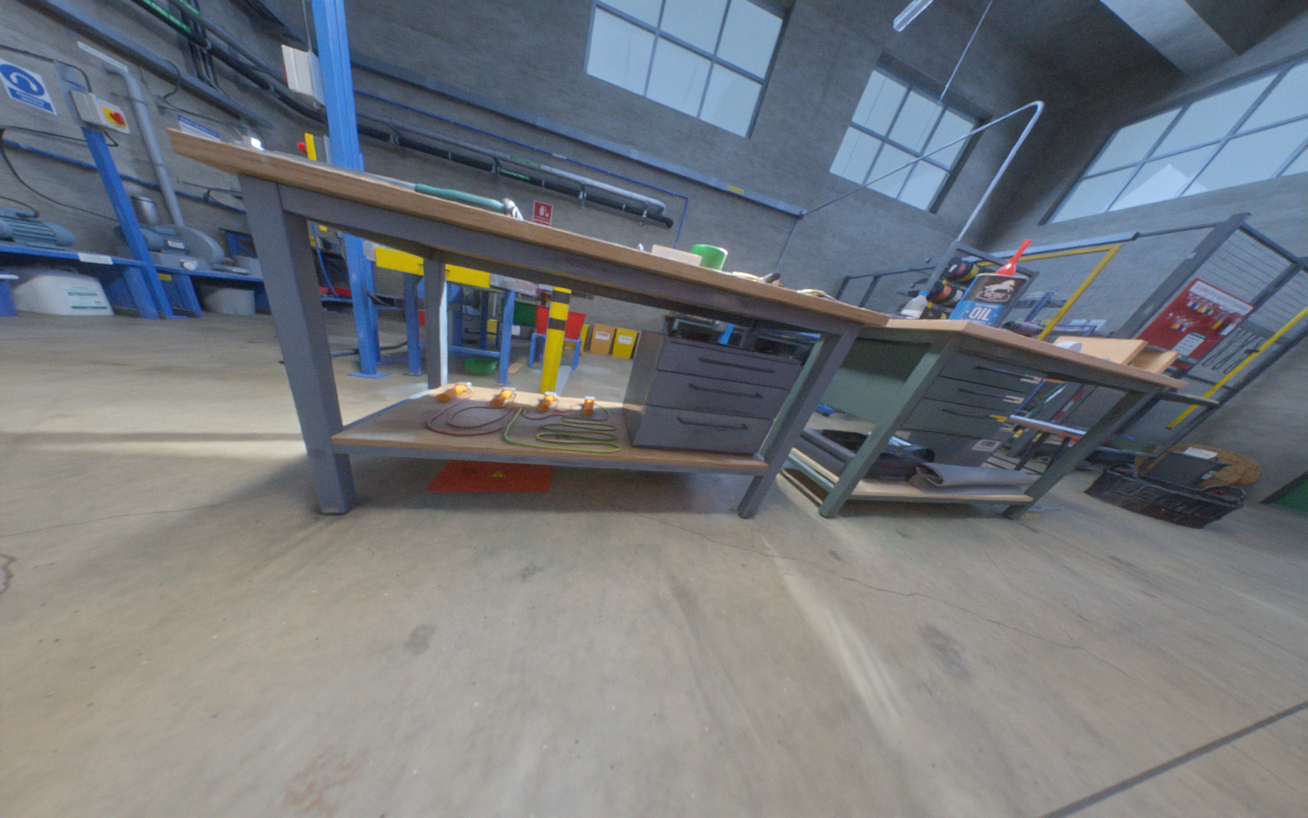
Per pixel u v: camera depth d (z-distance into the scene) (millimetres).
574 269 512
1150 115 3655
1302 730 579
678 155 3623
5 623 385
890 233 4576
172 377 1127
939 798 389
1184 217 3234
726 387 732
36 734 308
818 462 1144
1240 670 699
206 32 2202
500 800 322
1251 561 1341
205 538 544
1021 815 387
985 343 778
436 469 876
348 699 376
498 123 3196
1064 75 4019
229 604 451
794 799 364
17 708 322
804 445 1230
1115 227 3669
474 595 534
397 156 3167
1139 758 478
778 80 3473
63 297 1559
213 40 2245
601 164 3523
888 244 4652
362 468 818
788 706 458
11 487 570
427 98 3014
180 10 2040
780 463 834
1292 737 562
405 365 1858
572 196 3612
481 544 645
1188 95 3385
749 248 4284
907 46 3554
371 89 2916
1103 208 3868
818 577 738
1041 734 486
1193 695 610
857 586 733
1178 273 1978
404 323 3561
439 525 674
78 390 928
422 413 742
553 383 1586
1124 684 605
